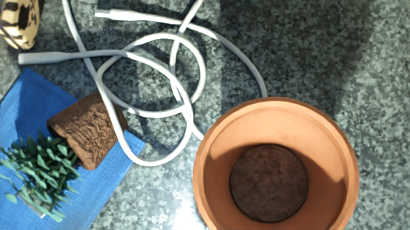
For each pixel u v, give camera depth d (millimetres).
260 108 600
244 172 645
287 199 641
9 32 654
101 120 654
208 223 582
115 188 696
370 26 723
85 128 646
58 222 688
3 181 694
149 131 706
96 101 661
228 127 614
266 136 641
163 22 723
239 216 630
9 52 718
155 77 714
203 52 718
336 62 717
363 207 694
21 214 689
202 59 707
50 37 721
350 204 582
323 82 714
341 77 714
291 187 643
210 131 593
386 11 725
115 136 666
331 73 715
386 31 722
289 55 718
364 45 720
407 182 698
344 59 717
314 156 631
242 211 640
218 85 713
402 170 700
